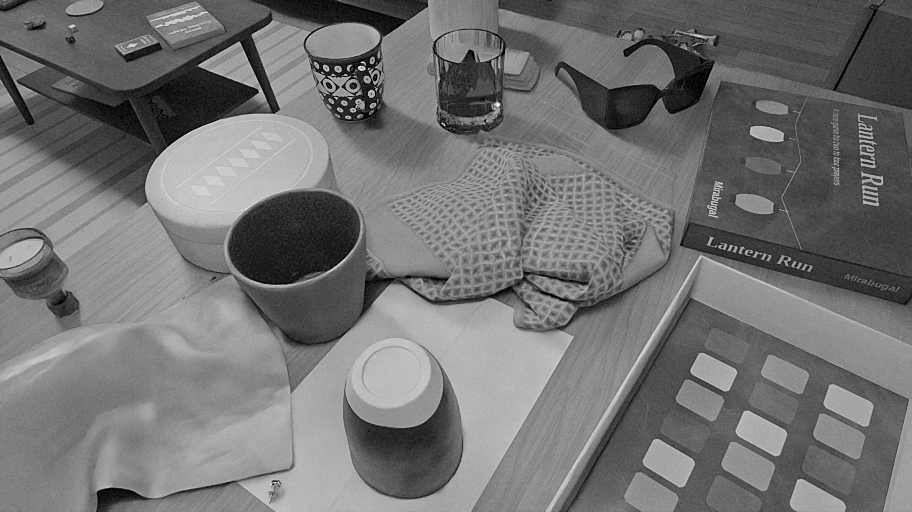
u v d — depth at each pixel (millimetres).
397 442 342
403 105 724
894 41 1424
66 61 1427
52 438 389
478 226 502
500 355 471
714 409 426
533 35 837
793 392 434
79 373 404
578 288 483
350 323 485
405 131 686
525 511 388
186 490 404
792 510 377
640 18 2378
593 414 434
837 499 380
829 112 631
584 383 452
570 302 480
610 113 651
